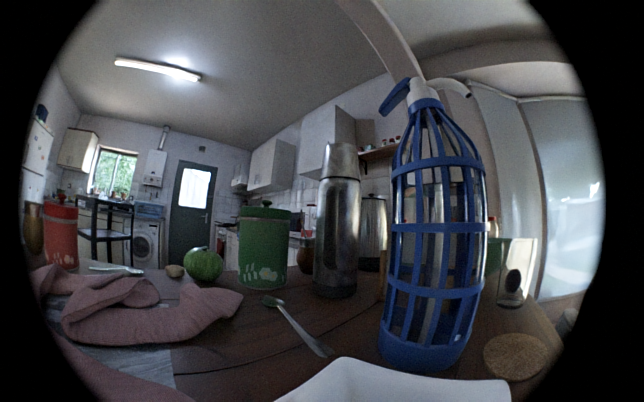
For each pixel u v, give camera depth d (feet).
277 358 0.391
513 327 0.238
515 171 2.252
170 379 0.171
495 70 1.925
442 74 3.057
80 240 2.962
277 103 6.688
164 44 2.653
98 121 4.309
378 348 0.431
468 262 0.292
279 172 7.016
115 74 2.611
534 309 0.225
